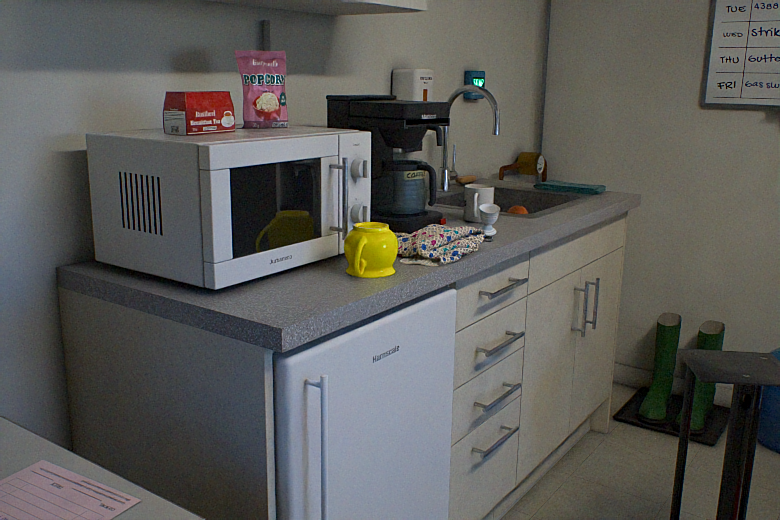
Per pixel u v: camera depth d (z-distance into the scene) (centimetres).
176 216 135.2
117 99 158.3
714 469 258.6
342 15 213.1
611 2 303.4
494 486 204.7
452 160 261.0
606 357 269.2
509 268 191.8
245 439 127.8
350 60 218.9
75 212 154.3
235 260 135.8
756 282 291.3
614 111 310.7
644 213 311.3
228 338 125.5
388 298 141.0
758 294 291.7
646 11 296.3
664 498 240.3
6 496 69.0
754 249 289.5
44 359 153.5
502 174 295.7
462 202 260.2
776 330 290.3
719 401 306.6
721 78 283.9
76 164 152.9
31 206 146.4
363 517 147.5
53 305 153.4
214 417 131.6
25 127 143.1
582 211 225.5
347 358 135.2
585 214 220.6
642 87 302.5
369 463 146.4
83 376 153.9
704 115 291.0
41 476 72.3
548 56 322.6
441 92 261.8
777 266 285.9
